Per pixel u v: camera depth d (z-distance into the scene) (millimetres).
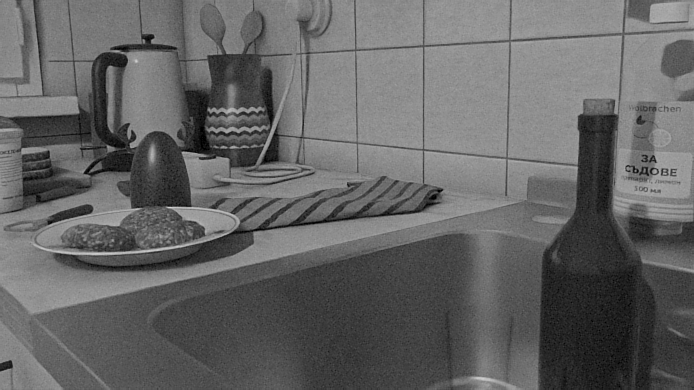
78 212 777
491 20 855
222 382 357
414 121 985
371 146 1066
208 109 1199
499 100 862
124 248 601
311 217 725
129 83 1154
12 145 819
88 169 1054
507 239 676
